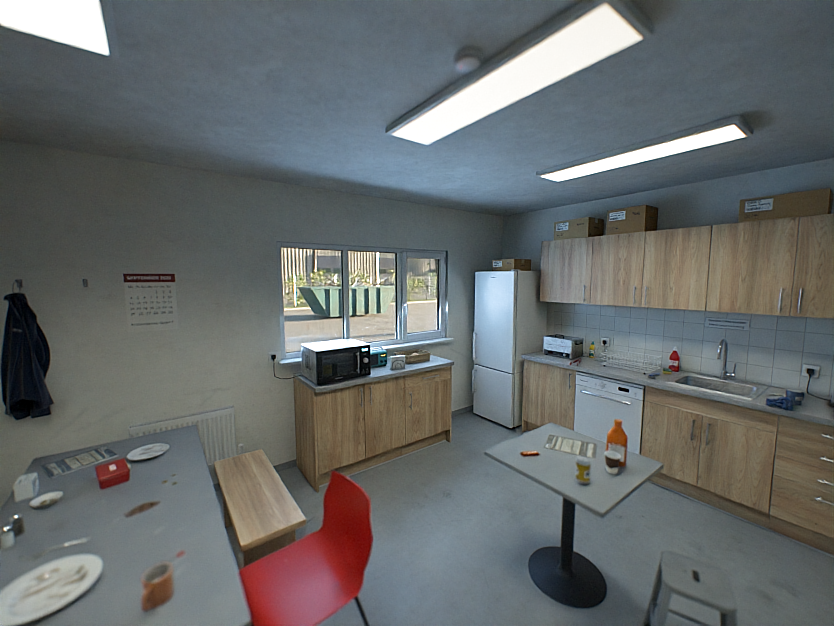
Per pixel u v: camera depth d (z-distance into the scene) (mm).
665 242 3014
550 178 2808
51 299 2275
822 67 1394
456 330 4438
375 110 1742
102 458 2021
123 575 1230
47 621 1066
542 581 2046
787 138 2110
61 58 1323
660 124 1911
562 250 3777
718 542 2358
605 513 1562
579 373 3435
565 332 4155
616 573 2114
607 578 2079
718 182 2965
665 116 1816
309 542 1746
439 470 3249
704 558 2225
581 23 1094
